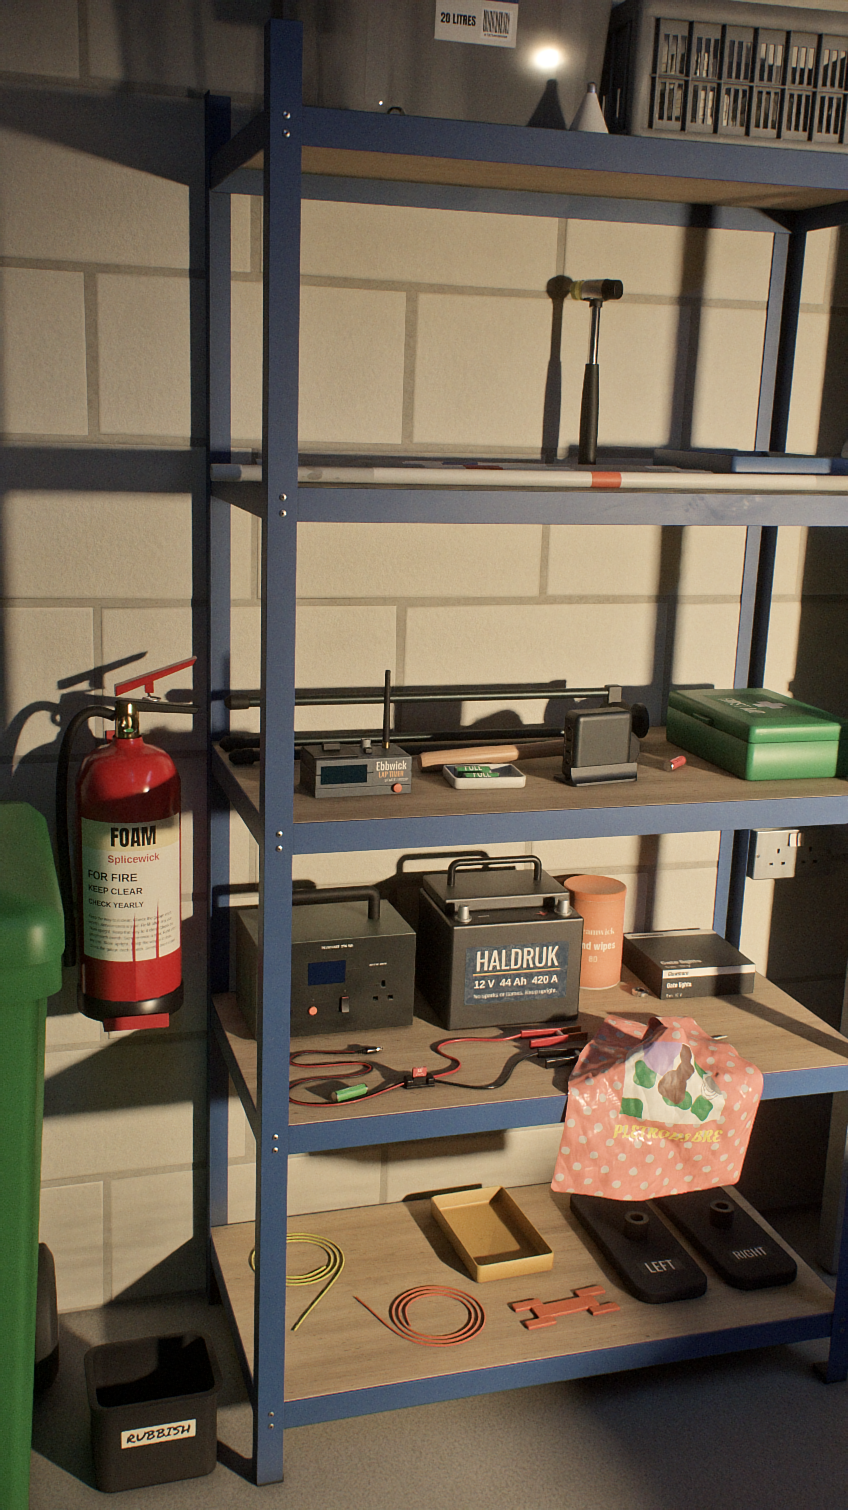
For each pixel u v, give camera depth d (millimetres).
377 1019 2150
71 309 1986
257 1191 1902
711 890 2498
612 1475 2029
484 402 2181
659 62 1775
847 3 2196
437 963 2202
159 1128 2310
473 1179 2498
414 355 2136
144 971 2062
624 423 2253
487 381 2175
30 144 1925
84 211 1962
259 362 2074
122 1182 2314
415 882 2337
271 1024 1828
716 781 2046
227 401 2070
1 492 2015
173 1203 2348
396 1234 2365
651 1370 2248
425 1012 2230
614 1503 1978
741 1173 2659
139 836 2011
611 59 1829
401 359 2131
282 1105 1859
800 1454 2084
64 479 2035
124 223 1980
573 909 2212
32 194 1939
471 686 2283
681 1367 2258
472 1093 1976
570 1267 2293
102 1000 2067
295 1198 2409
